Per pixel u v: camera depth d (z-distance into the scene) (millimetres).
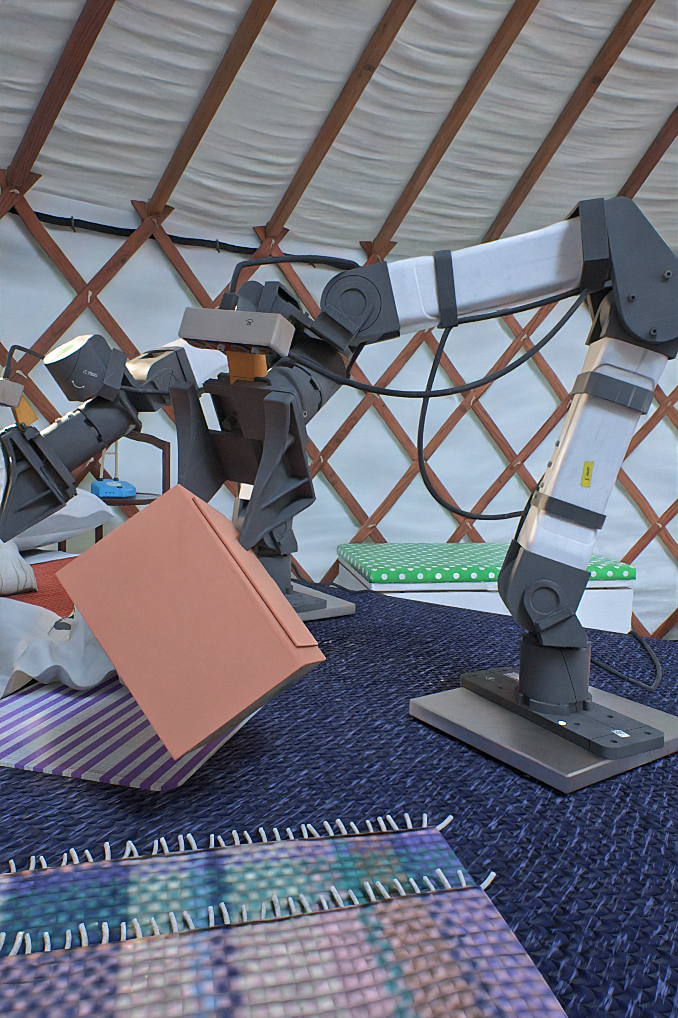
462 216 2657
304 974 362
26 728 669
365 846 483
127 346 2337
